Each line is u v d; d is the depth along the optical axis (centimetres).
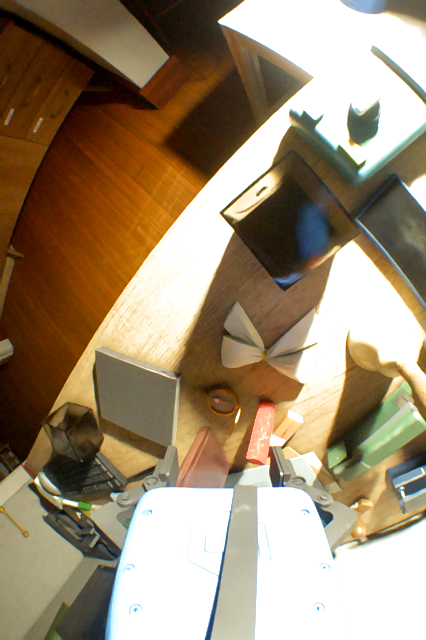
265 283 26.2
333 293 24.4
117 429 41.3
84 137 102.3
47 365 163.3
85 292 129.7
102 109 94.9
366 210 20.1
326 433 29.3
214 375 31.4
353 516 10.7
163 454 39.6
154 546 8.0
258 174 23.0
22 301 152.8
